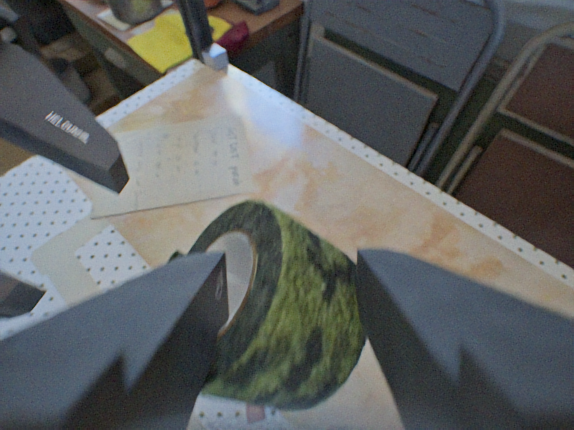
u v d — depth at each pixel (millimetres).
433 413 55
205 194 404
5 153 1642
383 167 417
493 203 742
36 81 143
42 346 59
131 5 858
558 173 610
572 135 576
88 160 137
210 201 400
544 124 595
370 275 97
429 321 64
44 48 1596
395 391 75
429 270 92
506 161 663
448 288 79
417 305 70
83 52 1562
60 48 1586
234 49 827
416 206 382
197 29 495
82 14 967
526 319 64
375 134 871
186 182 415
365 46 764
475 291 77
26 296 124
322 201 392
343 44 822
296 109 480
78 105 145
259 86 510
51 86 144
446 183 803
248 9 901
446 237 360
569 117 565
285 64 1044
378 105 808
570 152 611
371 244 360
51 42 1649
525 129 642
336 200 392
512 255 346
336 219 379
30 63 146
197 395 80
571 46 517
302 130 454
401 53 712
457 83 663
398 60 725
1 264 372
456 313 67
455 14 604
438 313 67
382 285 84
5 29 154
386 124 825
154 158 439
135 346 58
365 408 281
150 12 893
